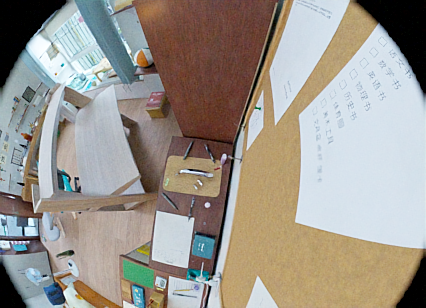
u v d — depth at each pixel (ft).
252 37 0.667
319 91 0.265
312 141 0.313
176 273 2.148
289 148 0.458
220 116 1.863
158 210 2.382
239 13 0.475
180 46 0.831
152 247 2.244
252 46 0.752
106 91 3.111
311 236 0.256
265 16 0.450
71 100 2.461
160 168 5.168
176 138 2.647
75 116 2.980
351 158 0.172
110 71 4.252
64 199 1.436
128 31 2.096
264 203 0.632
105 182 2.550
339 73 0.166
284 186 0.461
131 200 3.484
